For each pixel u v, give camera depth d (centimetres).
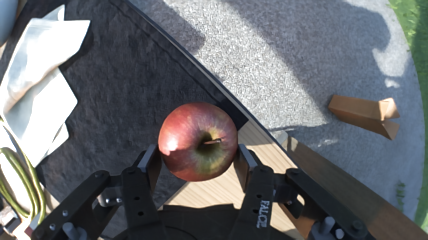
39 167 16.4
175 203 18.7
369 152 107.1
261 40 84.4
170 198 18.5
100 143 16.2
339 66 89.5
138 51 14.5
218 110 11.6
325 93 93.0
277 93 91.4
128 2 13.5
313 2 79.4
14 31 11.5
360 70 90.7
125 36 14.0
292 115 94.8
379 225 23.8
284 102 92.8
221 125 11.0
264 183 8.0
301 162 68.1
